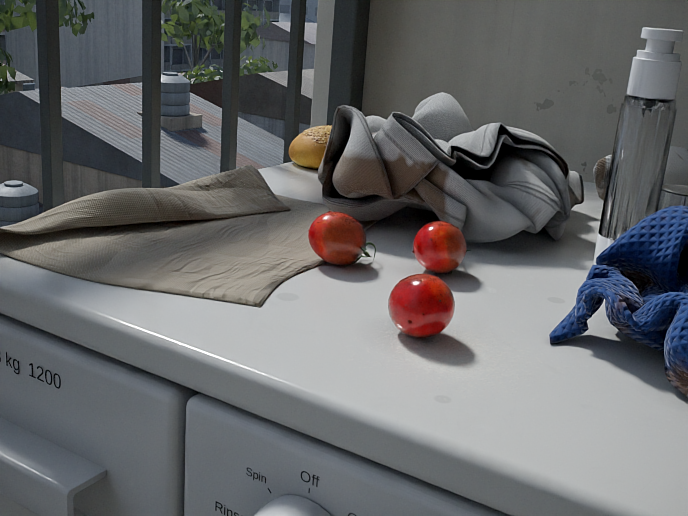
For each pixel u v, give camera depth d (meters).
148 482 0.420
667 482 0.310
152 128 0.743
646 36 0.509
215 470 0.392
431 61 0.981
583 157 0.911
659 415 0.360
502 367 0.395
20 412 0.466
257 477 0.378
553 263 0.558
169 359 0.395
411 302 0.402
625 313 0.393
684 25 0.829
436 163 0.560
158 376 0.414
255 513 0.385
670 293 0.391
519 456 0.319
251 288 0.466
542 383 0.382
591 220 0.677
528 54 0.918
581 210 0.707
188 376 0.391
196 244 0.536
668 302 0.389
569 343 0.429
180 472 0.413
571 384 0.383
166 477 0.412
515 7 0.914
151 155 0.750
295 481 0.367
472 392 0.368
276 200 0.633
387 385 0.368
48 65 0.635
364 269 0.517
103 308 0.426
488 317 0.455
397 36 0.997
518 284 0.512
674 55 0.506
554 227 0.605
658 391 0.383
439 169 0.562
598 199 0.753
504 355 0.408
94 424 0.433
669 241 0.447
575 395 0.372
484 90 0.954
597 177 0.700
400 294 0.407
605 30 0.870
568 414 0.355
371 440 0.342
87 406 0.433
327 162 0.592
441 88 0.982
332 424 0.351
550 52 0.905
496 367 0.394
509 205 0.565
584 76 0.892
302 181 0.732
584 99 0.897
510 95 0.939
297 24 0.896
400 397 0.358
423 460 0.331
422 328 0.404
